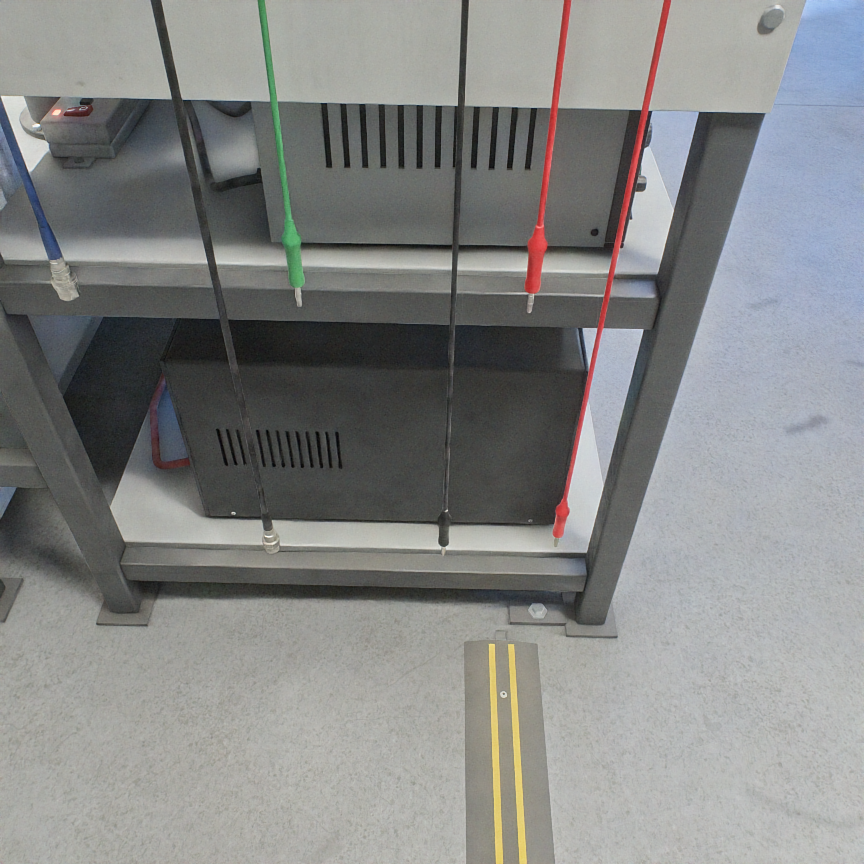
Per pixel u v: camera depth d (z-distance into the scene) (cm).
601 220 55.8
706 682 80.0
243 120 72.6
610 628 83.5
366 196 54.5
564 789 72.4
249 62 43.1
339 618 84.5
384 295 54.9
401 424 71.3
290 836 69.2
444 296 54.9
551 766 73.8
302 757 74.1
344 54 42.7
